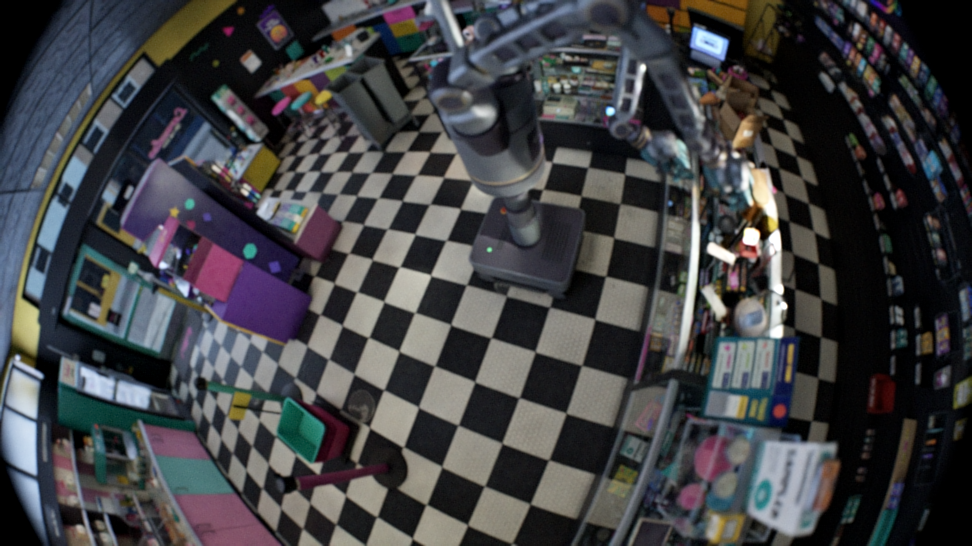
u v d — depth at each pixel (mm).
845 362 1044
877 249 812
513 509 1554
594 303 1901
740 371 664
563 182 2303
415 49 3888
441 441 1833
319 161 3447
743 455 455
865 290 936
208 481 1818
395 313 2276
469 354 2005
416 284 2318
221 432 2368
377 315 2314
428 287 2279
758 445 460
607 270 1954
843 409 924
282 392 2286
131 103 1580
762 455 428
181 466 1702
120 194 2019
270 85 3342
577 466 1563
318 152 3554
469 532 1552
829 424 1020
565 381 1776
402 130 3148
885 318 689
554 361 1840
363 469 1575
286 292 2301
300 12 3390
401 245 2501
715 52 1109
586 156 2341
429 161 2803
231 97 2910
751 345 663
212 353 2823
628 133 887
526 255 1841
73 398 933
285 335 2365
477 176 1214
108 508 689
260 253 2405
